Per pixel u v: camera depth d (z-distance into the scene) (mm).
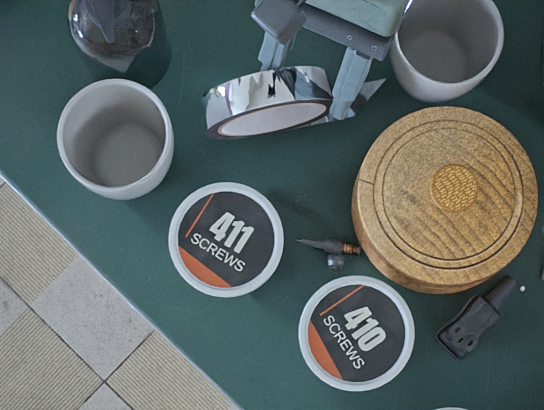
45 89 984
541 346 953
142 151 969
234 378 949
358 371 888
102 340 1749
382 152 908
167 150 874
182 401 1736
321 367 888
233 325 955
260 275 898
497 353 952
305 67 894
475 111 914
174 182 972
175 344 954
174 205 970
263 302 958
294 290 960
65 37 990
